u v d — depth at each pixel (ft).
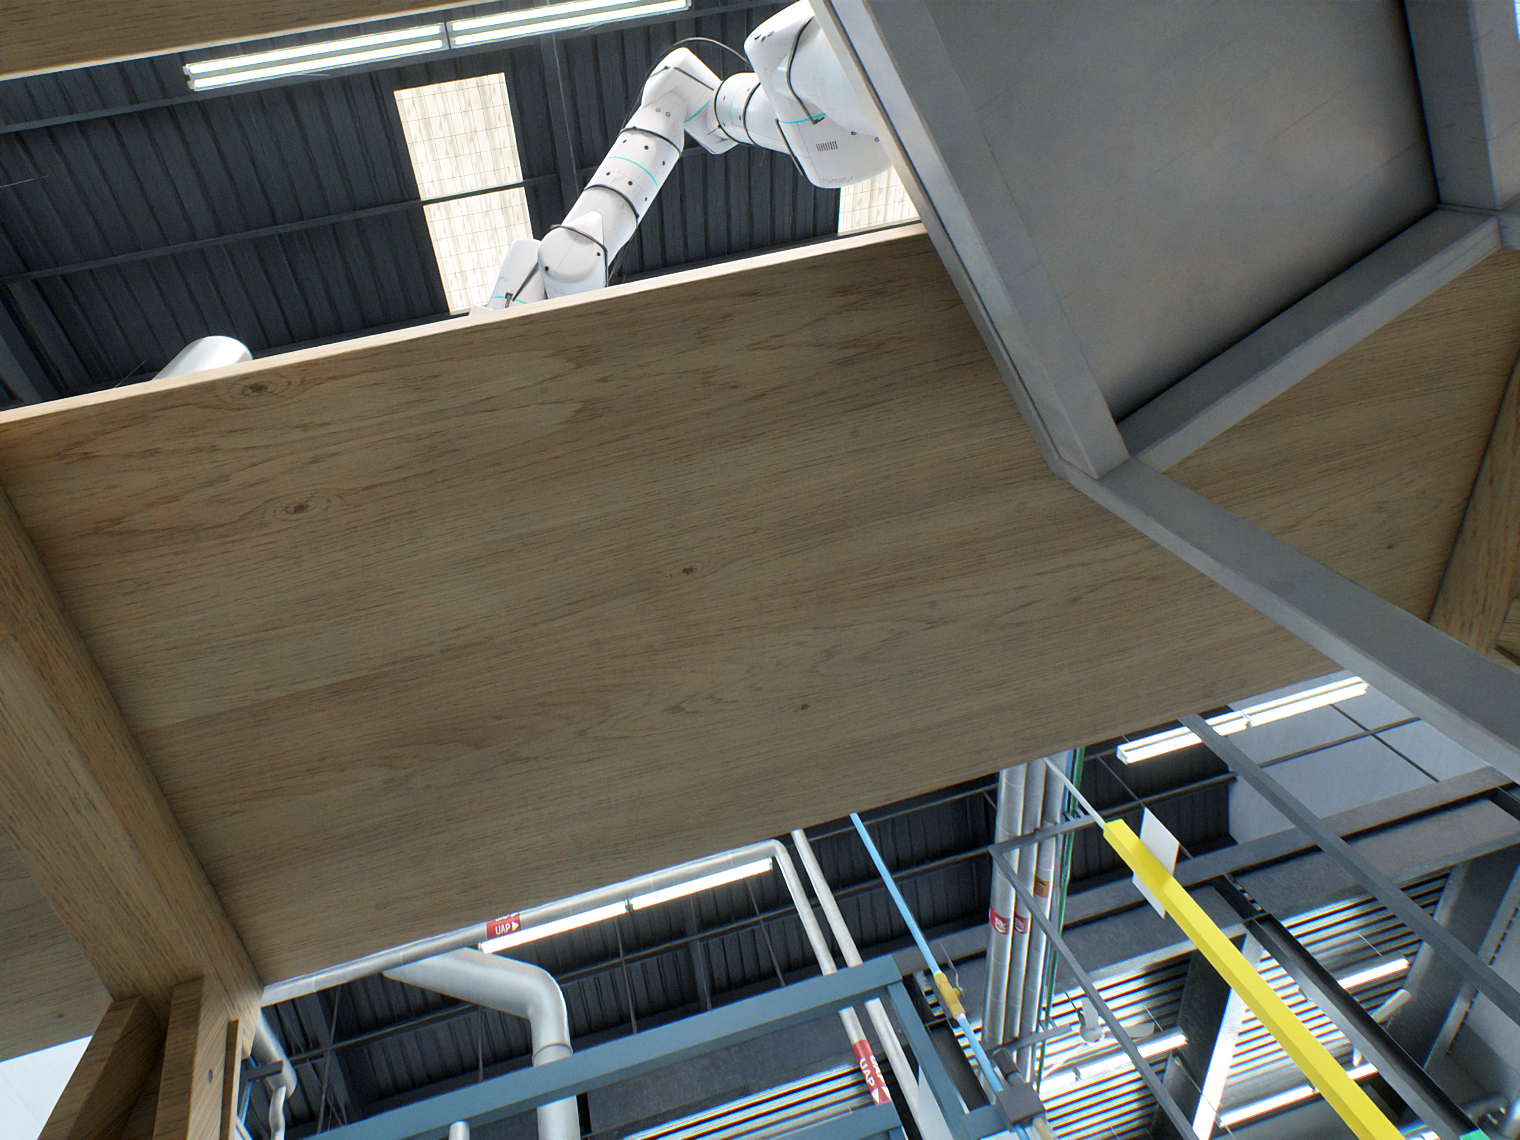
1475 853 20.306
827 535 1.712
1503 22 1.137
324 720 1.645
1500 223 1.273
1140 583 1.948
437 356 1.401
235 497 1.428
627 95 19.932
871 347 1.559
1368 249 1.360
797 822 2.038
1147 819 10.694
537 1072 6.261
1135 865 10.726
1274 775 32.381
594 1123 17.959
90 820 1.445
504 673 1.687
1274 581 1.040
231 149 18.602
